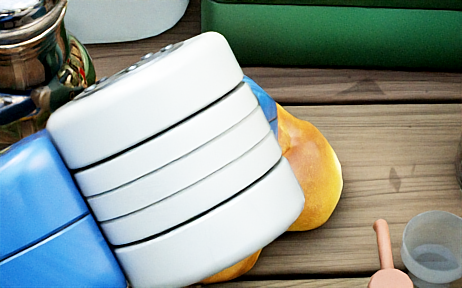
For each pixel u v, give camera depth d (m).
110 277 0.381
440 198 0.732
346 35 0.775
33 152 0.375
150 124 0.358
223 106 0.367
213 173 0.364
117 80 0.369
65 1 0.491
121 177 0.364
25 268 0.376
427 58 0.789
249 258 0.683
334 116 0.775
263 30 0.773
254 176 0.370
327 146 0.717
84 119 0.362
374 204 0.729
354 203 0.729
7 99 0.509
